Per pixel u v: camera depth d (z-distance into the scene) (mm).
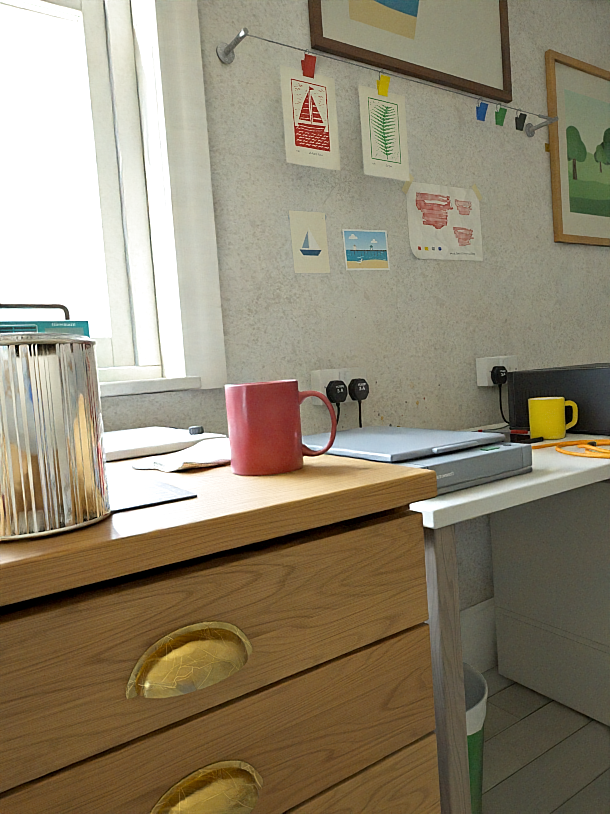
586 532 1478
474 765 1161
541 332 1967
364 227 1553
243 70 1355
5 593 380
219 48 1315
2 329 1091
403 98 1503
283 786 510
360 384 1465
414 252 1643
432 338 1692
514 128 1881
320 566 529
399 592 581
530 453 1033
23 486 424
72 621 414
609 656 1457
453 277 1736
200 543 453
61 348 438
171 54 1245
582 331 2095
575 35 2055
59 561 397
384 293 1592
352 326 1534
